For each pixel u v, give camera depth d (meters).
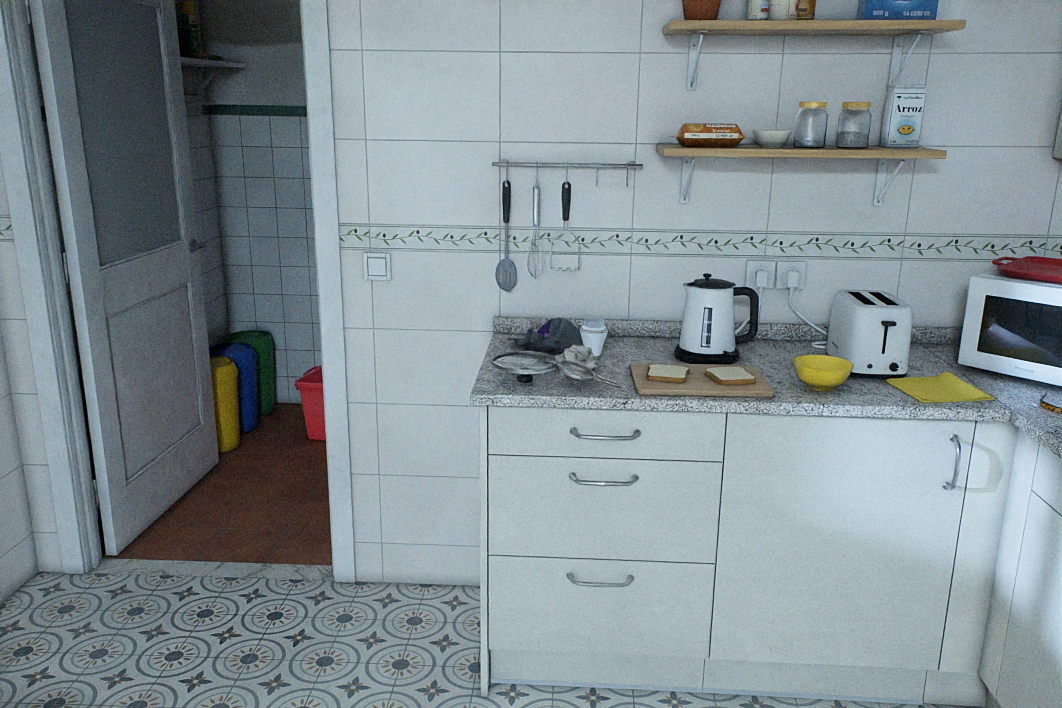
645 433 2.256
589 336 2.508
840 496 2.274
